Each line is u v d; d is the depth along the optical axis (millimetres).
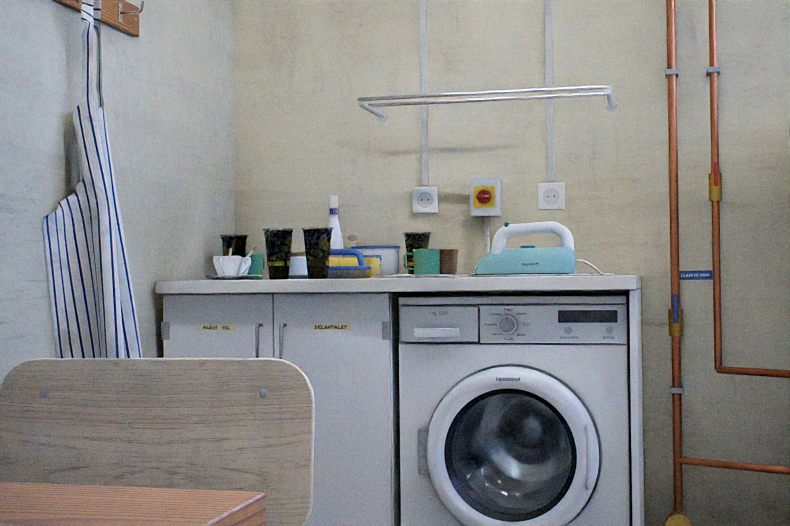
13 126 2427
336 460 2960
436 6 3527
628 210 3377
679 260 3340
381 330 2937
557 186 3424
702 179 3327
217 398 1233
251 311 3023
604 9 3403
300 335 2989
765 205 3284
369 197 3570
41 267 2529
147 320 3045
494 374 2845
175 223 3230
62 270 2584
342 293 2964
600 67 3403
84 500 730
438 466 2871
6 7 2407
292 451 1213
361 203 3576
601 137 3400
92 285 2614
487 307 2890
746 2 3305
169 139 3199
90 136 2606
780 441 3264
